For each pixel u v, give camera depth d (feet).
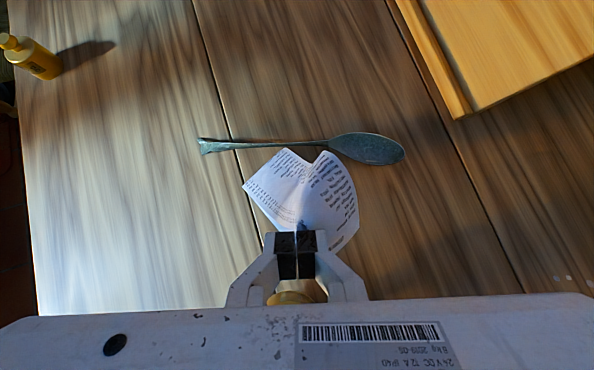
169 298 0.754
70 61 0.926
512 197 0.792
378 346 0.226
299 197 0.459
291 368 0.216
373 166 0.821
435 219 0.783
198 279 0.763
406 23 0.927
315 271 0.388
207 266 0.770
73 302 0.757
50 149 0.858
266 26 0.938
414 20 0.839
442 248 0.765
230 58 0.914
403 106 0.861
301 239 0.396
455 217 0.783
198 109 0.876
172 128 0.864
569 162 0.810
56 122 0.878
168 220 0.801
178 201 0.812
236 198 0.810
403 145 0.833
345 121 0.855
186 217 0.801
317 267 0.376
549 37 0.625
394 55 0.902
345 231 0.495
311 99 0.874
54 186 0.831
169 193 0.818
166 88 0.895
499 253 0.759
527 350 0.218
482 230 0.773
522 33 0.665
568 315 0.241
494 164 0.814
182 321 0.258
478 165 0.814
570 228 0.769
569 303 0.252
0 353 0.239
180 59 0.917
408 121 0.850
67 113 0.884
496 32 0.709
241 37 0.930
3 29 2.367
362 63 0.898
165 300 0.753
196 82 0.897
